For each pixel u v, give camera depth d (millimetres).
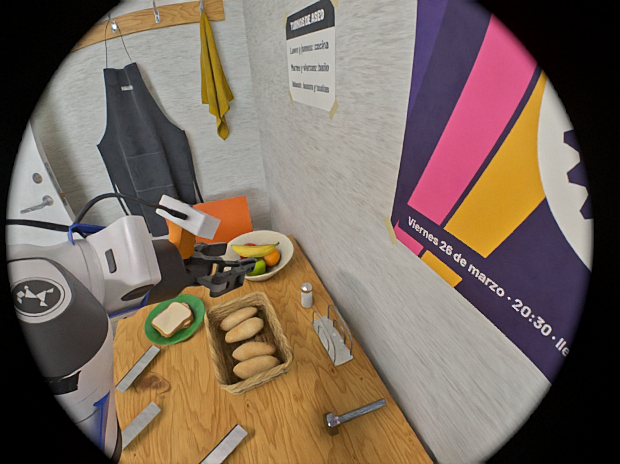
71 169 1105
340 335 700
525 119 200
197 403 564
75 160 1093
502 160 234
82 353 125
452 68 255
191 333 705
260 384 590
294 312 773
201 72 1075
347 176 555
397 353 532
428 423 467
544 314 222
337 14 421
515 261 246
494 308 282
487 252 277
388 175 421
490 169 250
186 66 1071
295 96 719
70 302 134
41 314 118
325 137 608
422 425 490
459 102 262
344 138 525
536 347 234
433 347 411
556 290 206
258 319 706
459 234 311
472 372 335
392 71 345
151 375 621
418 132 333
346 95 475
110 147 1098
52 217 1006
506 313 267
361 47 391
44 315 118
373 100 404
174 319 734
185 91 1126
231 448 463
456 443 388
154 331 721
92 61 913
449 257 336
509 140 222
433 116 302
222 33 1048
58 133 1002
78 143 1062
